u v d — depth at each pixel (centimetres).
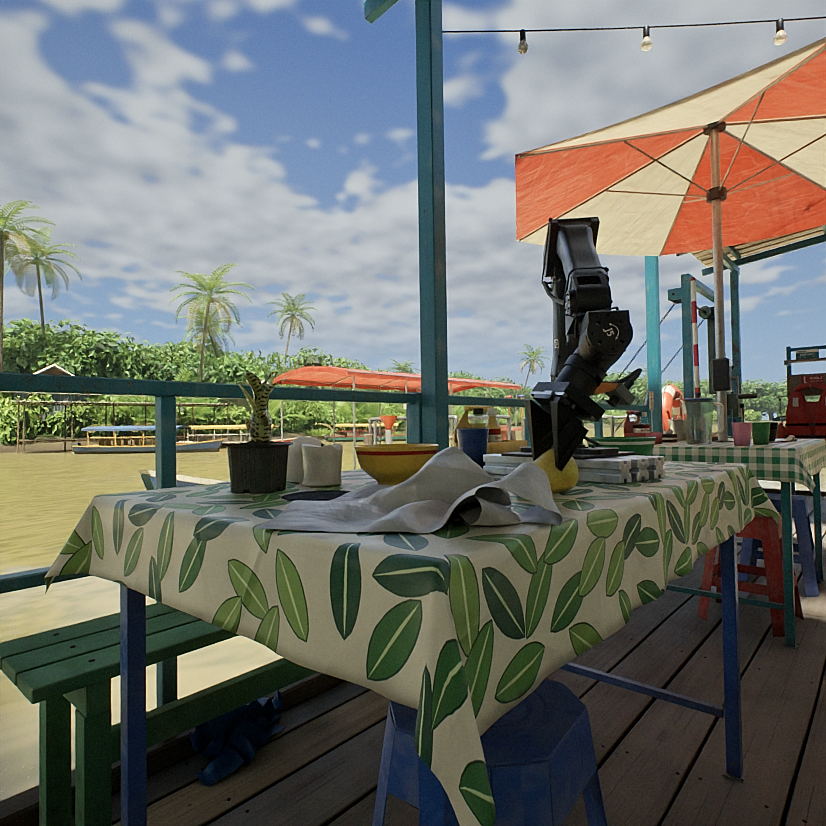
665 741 144.7
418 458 93.8
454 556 44.1
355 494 78.2
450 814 45.7
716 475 108.9
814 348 595.0
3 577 115.9
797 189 301.2
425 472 69.9
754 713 157.6
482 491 61.9
